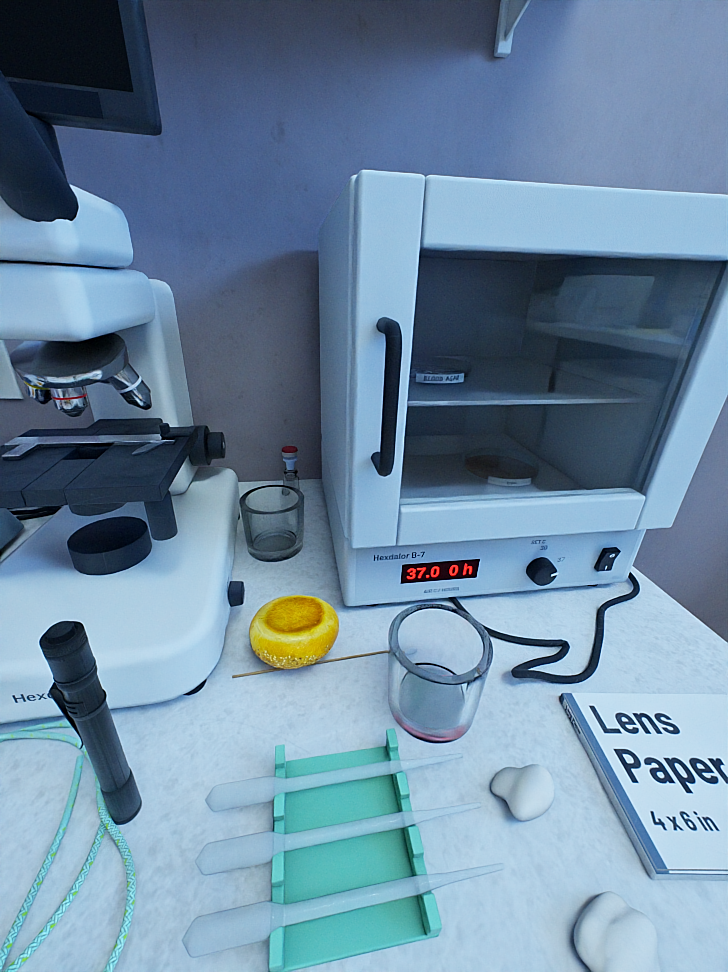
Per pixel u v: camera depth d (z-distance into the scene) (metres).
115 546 0.339
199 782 0.257
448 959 0.195
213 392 0.578
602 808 0.252
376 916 0.204
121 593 0.321
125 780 0.228
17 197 0.210
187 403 0.481
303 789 0.253
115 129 0.267
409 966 0.192
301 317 0.555
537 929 0.205
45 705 0.273
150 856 0.225
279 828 0.227
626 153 0.535
